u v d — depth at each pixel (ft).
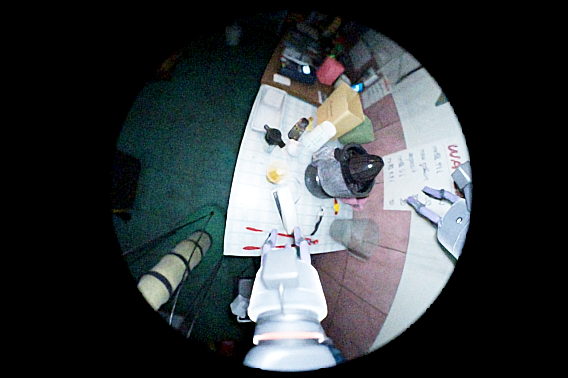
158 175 2.398
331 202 1.470
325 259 1.997
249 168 1.112
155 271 0.722
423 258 0.690
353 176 0.863
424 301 0.509
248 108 3.590
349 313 1.186
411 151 0.957
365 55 1.474
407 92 0.922
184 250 1.371
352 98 1.195
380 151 1.358
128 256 1.666
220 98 3.215
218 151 3.155
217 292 2.720
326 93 1.662
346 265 1.543
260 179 1.146
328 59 1.293
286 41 1.480
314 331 0.198
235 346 2.250
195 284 2.499
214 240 2.444
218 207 2.656
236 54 3.459
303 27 1.784
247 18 3.123
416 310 0.528
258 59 3.863
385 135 1.289
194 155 2.869
